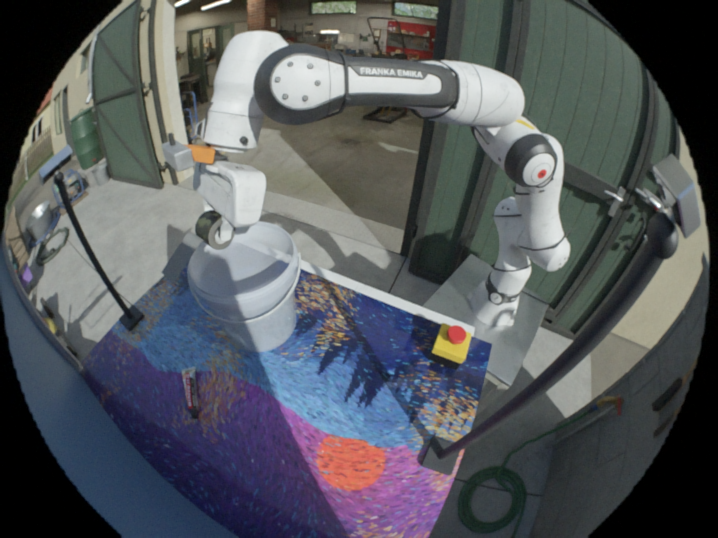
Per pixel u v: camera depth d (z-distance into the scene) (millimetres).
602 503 473
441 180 1556
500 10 822
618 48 546
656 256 103
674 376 460
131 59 1737
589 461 782
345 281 757
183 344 587
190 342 593
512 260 766
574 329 1636
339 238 2305
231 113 342
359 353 609
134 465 303
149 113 2321
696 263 917
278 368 572
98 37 1439
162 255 2078
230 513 352
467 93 356
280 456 444
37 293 1611
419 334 649
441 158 1444
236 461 426
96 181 2951
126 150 2625
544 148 393
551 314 1652
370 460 450
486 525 910
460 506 993
